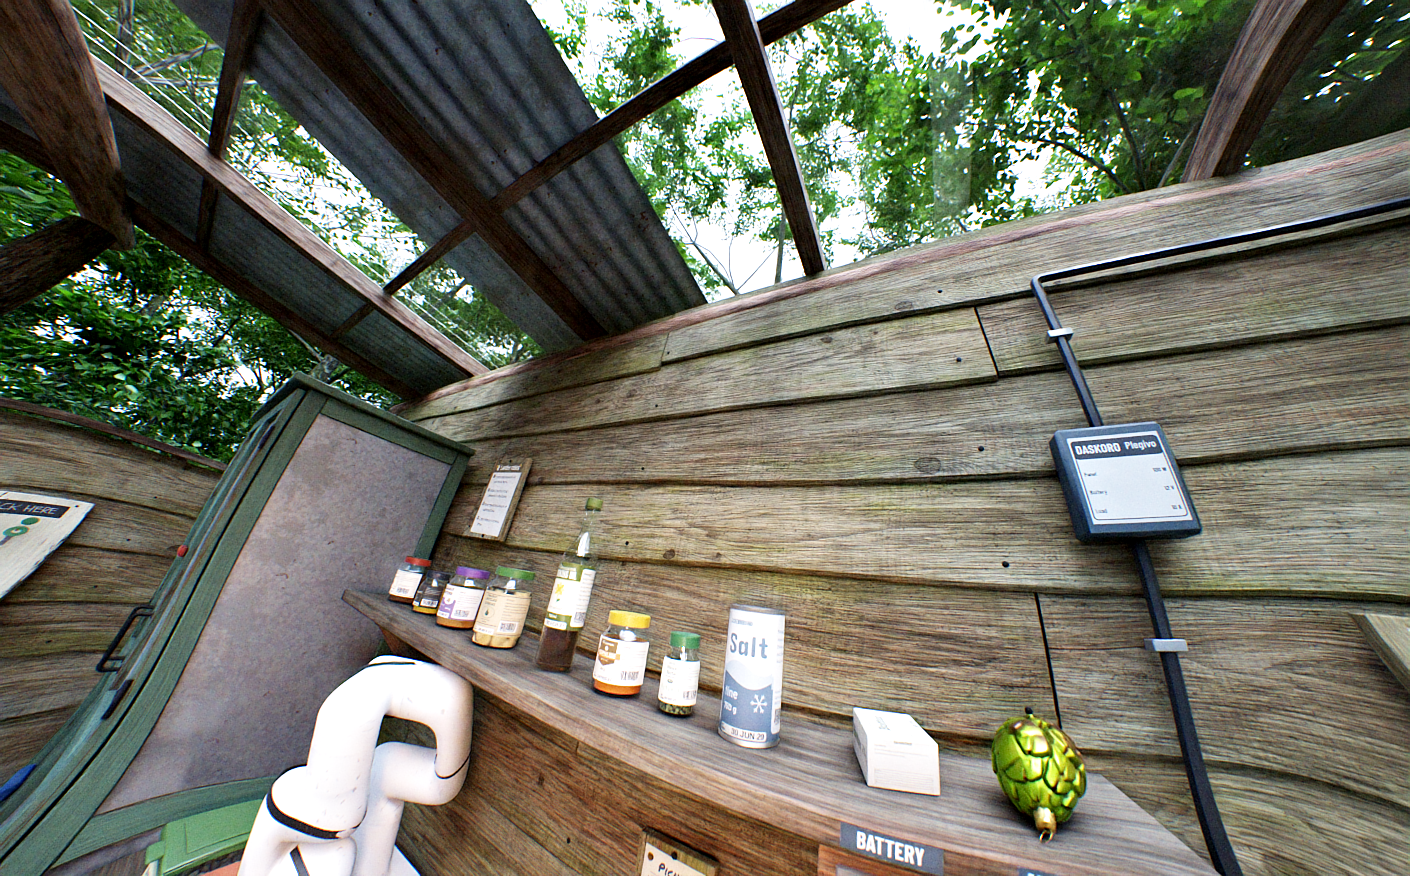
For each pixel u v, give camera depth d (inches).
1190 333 16.79
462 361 60.64
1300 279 14.89
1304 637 10.36
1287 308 14.70
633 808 19.22
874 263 30.59
